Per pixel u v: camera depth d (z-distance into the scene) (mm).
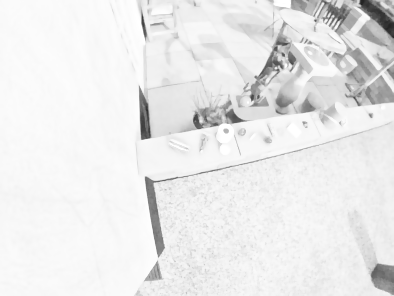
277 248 1198
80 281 251
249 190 1399
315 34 1543
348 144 1620
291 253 1173
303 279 1063
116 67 844
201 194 1377
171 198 1356
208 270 1130
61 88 345
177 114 1786
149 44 2303
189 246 1207
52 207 258
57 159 310
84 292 244
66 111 368
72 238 289
